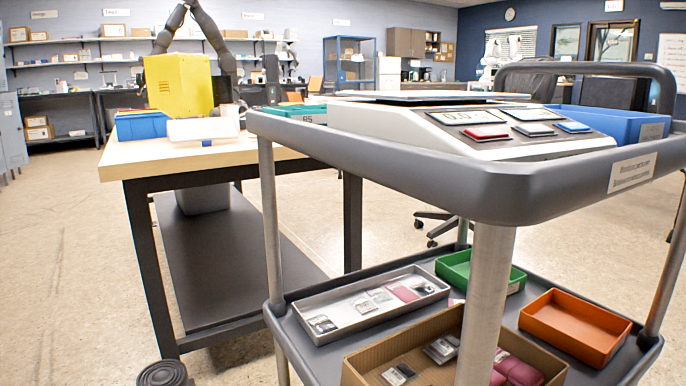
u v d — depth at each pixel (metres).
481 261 0.219
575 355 0.548
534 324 0.605
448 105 0.312
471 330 0.235
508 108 0.310
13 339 1.229
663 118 0.373
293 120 0.406
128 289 1.633
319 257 1.962
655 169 0.280
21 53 4.817
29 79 4.975
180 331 1.361
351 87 7.958
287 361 0.715
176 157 0.822
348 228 1.223
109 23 5.372
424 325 0.582
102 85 5.426
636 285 1.629
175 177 0.896
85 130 5.594
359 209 1.211
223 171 0.955
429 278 0.781
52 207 2.732
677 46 4.817
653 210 2.634
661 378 1.061
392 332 0.629
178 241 1.646
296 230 2.319
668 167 0.300
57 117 5.326
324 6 7.162
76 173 3.834
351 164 0.304
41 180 3.558
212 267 1.417
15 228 2.297
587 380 0.503
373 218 2.519
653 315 0.541
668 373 1.077
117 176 0.766
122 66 5.644
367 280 0.759
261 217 1.943
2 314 1.370
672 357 1.147
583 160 0.208
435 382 0.514
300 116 0.496
